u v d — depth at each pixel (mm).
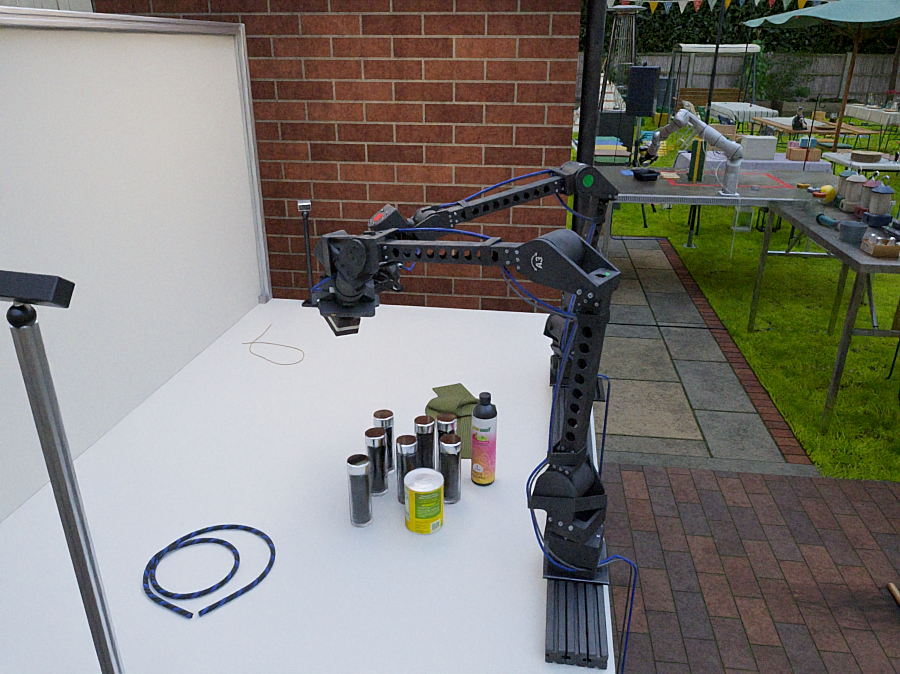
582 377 1099
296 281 2850
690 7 18440
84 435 1579
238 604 1150
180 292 1957
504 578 1209
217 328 2192
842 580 2337
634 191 4801
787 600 2252
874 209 3467
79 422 1559
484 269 2729
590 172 1610
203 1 2473
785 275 5447
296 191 2702
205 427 1684
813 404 3469
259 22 2477
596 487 1175
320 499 1418
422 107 2520
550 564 1179
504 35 2392
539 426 1694
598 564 1178
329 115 2573
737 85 18180
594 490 1180
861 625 2154
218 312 2192
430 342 2173
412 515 1307
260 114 2603
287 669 1030
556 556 1156
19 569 1224
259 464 1536
